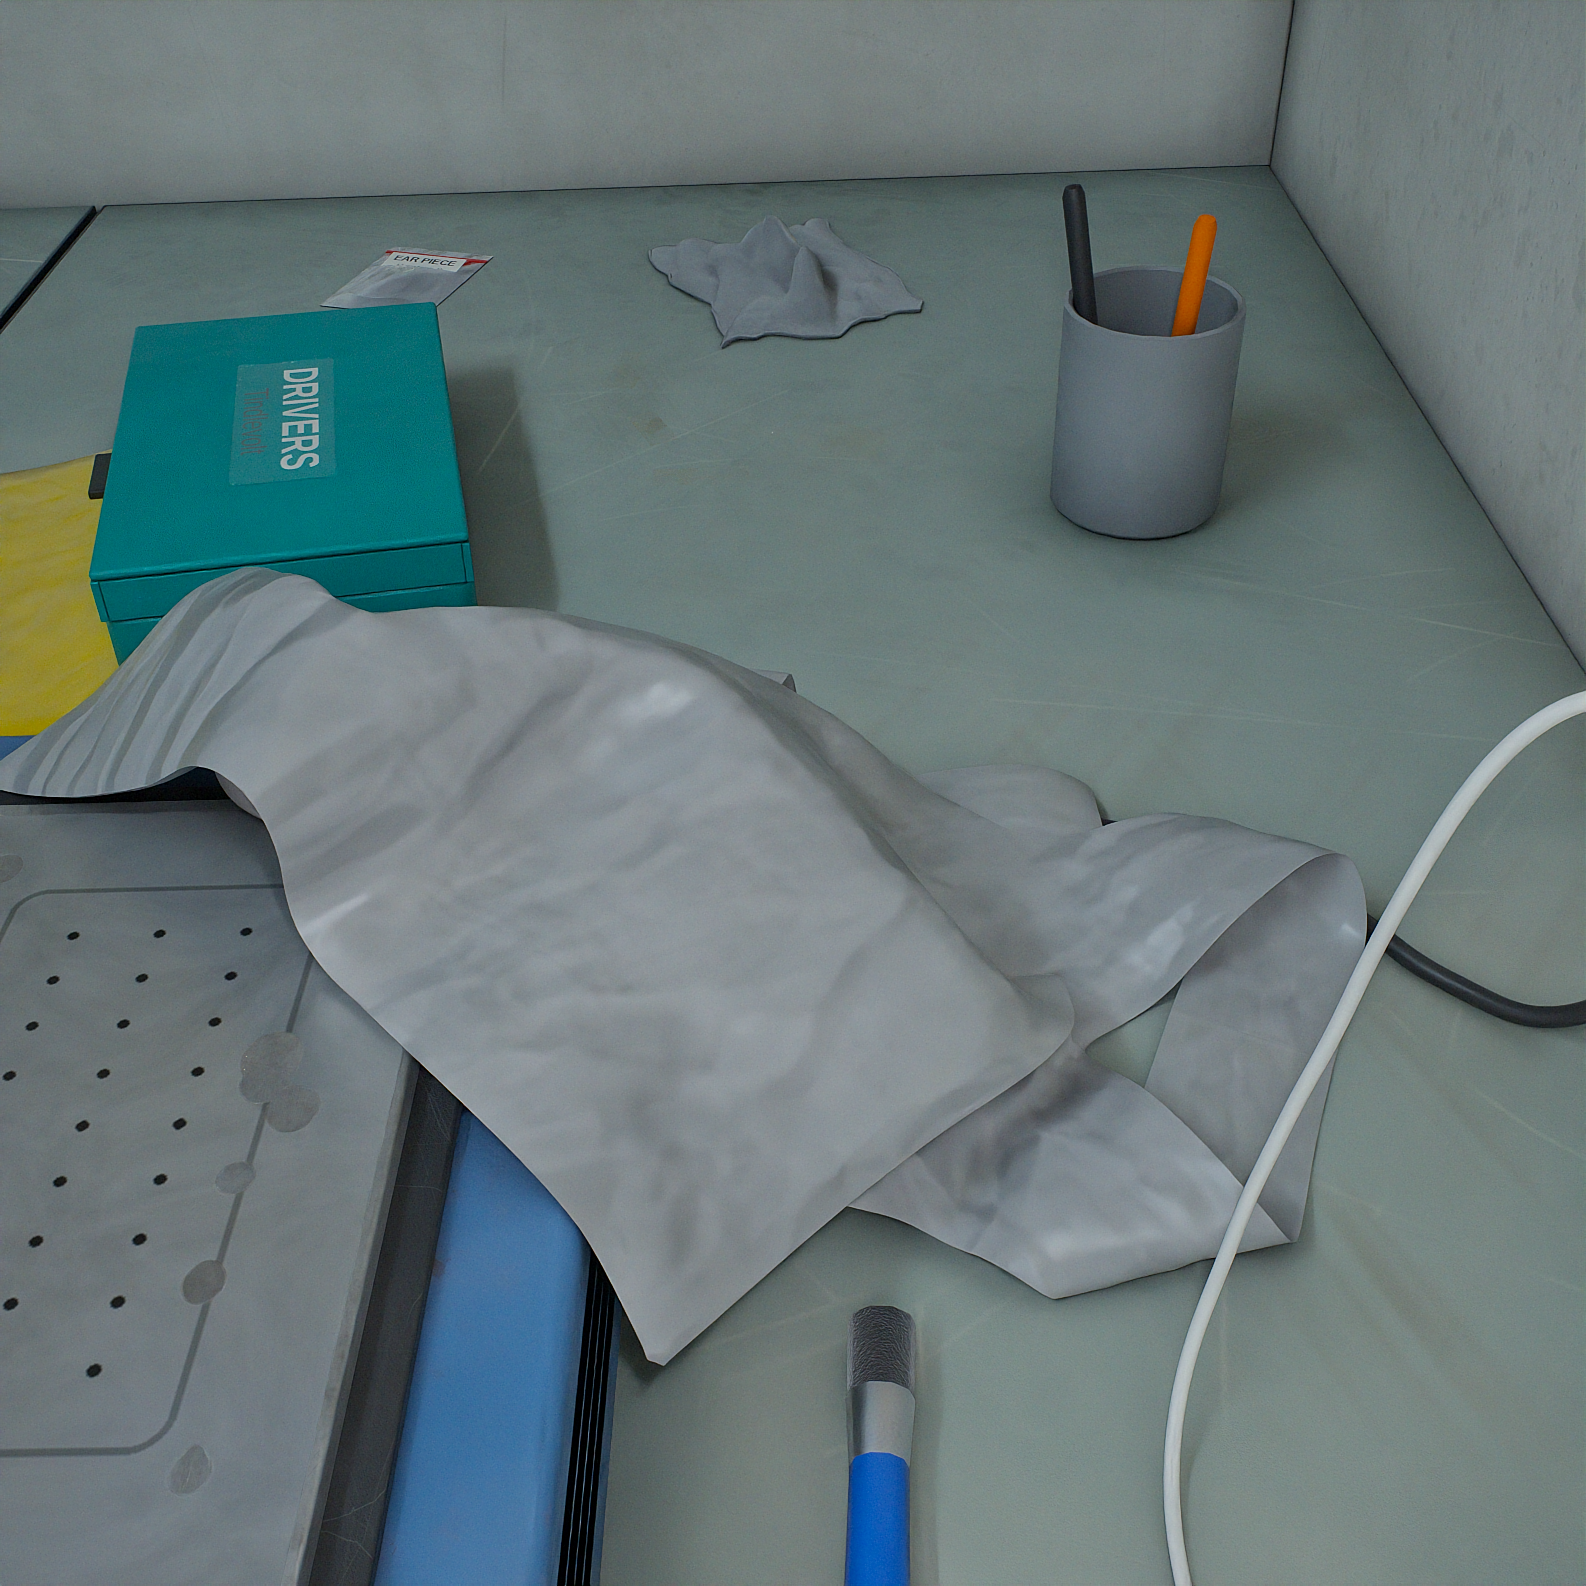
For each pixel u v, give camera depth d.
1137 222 0.927
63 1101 0.354
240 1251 0.324
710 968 0.393
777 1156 0.385
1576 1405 0.385
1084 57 0.953
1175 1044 0.468
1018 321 0.835
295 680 0.361
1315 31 0.900
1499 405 0.673
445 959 0.378
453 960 0.377
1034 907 0.508
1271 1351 0.398
